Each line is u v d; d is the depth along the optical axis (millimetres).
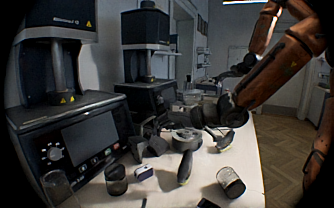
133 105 838
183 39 2826
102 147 462
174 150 607
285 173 1615
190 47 2803
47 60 481
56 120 354
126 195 386
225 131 776
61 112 392
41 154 305
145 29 782
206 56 3959
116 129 526
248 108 304
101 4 914
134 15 793
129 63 888
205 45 3765
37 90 461
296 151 2039
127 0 1123
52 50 429
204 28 3421
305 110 3153
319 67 2861
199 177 461
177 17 2605
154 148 546
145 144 516
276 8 519
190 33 2746
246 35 3434
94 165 427
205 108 368
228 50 3690
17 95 559
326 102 400
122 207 347
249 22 3340
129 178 450
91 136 435
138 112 751
